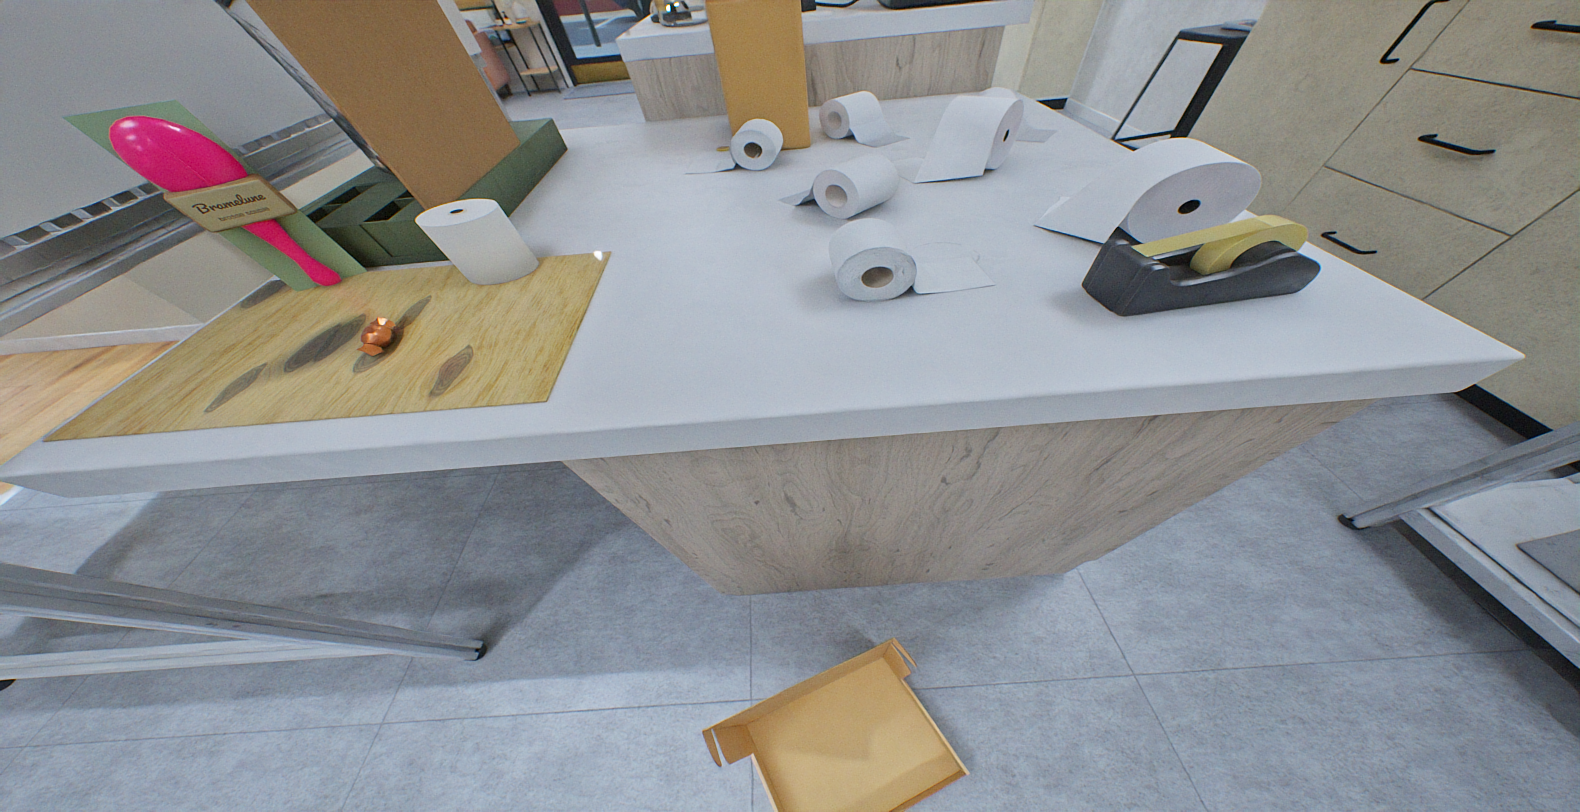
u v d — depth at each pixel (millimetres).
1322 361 329
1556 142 907
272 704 835
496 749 763
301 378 399
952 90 933
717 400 345
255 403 378
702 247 526
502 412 352
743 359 377
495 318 445
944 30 848
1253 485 1007
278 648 718
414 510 1120
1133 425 400
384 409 362
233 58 576
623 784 719
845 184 512
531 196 684
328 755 774
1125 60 2517
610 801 705
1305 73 1309
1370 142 1188
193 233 527
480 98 610
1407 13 1088
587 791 716
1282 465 1037
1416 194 1117
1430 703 719
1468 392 1121
